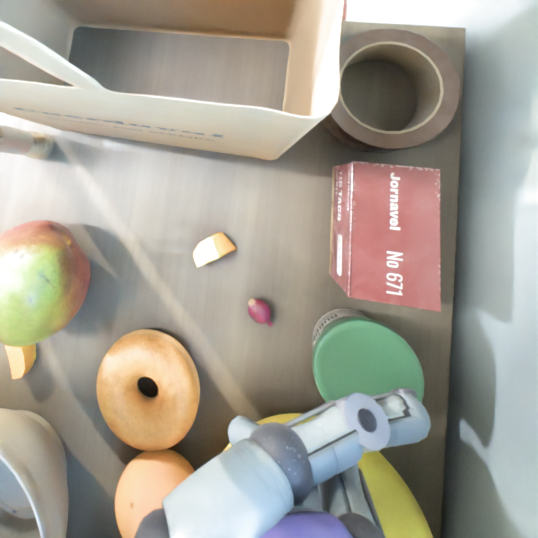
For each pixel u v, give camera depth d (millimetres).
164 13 398
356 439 141
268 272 384
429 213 297
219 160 413
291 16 361
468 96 384
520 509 256
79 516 384
